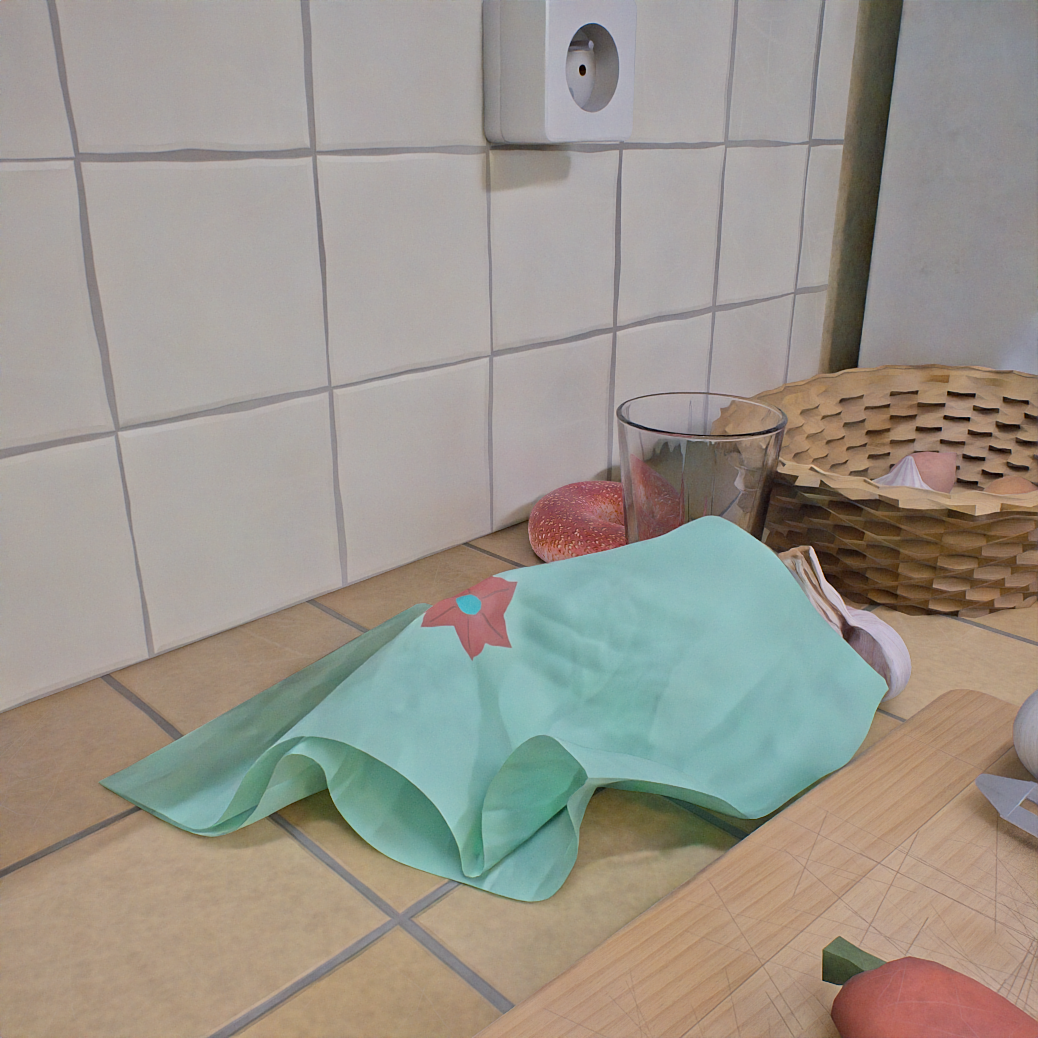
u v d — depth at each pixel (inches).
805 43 26.00
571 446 23.53
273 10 15.66
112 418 15.52
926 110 27.35
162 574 16.83
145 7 14.31
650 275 23.96
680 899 10.54
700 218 24.77
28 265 14.09
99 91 14.16
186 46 14.85
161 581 16.85
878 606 18.94
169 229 15.39
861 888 10.69
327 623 18.31
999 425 24.33
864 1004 8.04
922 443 24.78
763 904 10.47
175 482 16.56
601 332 23.23
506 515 22.54
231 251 16.20
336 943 11.12
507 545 21.73
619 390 24.26
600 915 11.51
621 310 23.53
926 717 13.79
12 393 14.38
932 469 22.44
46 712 15.53
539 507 21.20
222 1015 10.22
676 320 25.16
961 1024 7.57
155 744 14.72
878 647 14.76
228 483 17.27
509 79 18.45
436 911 11.57
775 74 25.43
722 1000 9.32
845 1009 8.18
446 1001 10.38
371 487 19.55
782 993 9.39
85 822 13.06
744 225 26.18
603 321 23.18
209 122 15.40
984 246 27.20
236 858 12.42
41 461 14.92
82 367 14.99
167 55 14.69
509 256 20.56
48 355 14.60
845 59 27.54
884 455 24.74
